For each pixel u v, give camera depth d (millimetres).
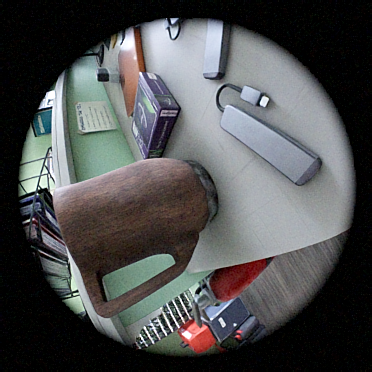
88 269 118
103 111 558
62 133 328
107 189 137
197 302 391
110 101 594
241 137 136
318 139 94
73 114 511
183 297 1766
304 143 103
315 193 104
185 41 169
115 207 131
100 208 126
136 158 462
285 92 103
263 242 156
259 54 108
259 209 151
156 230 146
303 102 95
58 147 305
